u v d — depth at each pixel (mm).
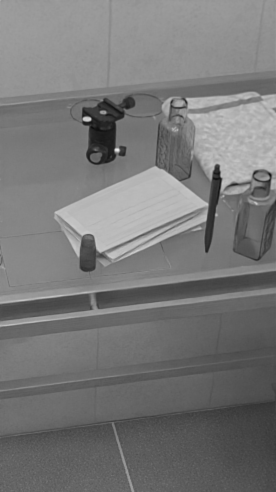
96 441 2438
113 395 2423
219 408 2503
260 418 2479
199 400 2478
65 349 2308
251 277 1508
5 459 2406
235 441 2433
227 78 1847
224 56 1909
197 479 2361
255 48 1908
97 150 1645
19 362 2311
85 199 1579
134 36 1856
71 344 2301
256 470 2376
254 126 1717
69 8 1804
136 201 1561
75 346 2307
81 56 1865
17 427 2441
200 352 2378
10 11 1791
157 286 1492
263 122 1725
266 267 1510
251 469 2378
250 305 1504
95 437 2446
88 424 2473
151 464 2391
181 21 1852
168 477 2365
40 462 2399
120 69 1893
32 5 1790
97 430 2460
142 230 1519
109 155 1675
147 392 2434
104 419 2469
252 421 2473
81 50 1857
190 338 2345
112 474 2373
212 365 2229
